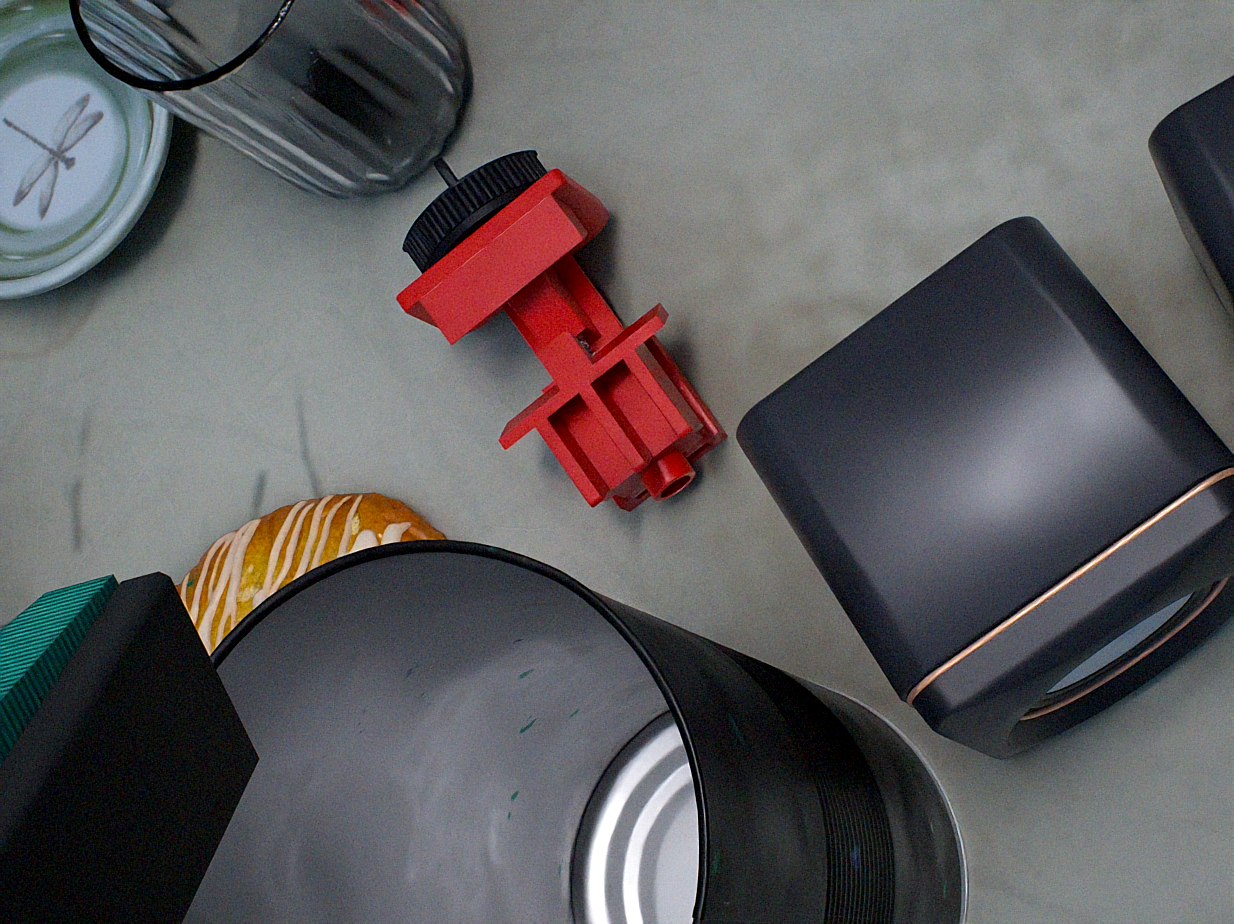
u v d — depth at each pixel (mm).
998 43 580
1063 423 468
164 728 73
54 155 663
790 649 567
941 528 472
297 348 632
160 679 74
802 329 583
